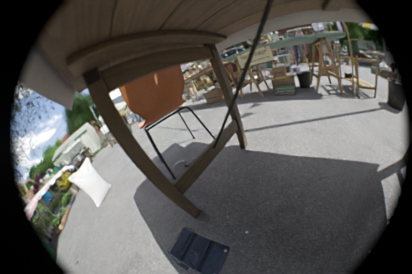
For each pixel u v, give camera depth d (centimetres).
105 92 19.5
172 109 69.9
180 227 42.4
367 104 37.2
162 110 63.4
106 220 52.6
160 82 54.4
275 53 221.4
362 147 25.7
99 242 32.9
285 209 32.8
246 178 55.3
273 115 98.7
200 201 53.3
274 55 226.8
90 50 10.3
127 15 9.6
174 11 15.1
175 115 293.9
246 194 47.3
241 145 76.3
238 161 68.6
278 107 108.5
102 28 8.4
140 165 28.0
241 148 78.2
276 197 39.2
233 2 16.2
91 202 79.9
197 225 41.5
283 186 41.8
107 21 7.8
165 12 14.2
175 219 47.2
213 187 58.7
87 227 44.5
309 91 112.4
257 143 75.5
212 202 50.4
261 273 16.0
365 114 34.6
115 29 11.1
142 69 26.7
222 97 234.3
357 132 33.4
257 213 37.2
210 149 51.0
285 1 13.4
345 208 16.6
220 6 17.5
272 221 31.4
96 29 7.6
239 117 67.0
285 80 139.1
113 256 25.8
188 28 26.0
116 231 43.2
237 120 65.7
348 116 46.7
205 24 26.6
